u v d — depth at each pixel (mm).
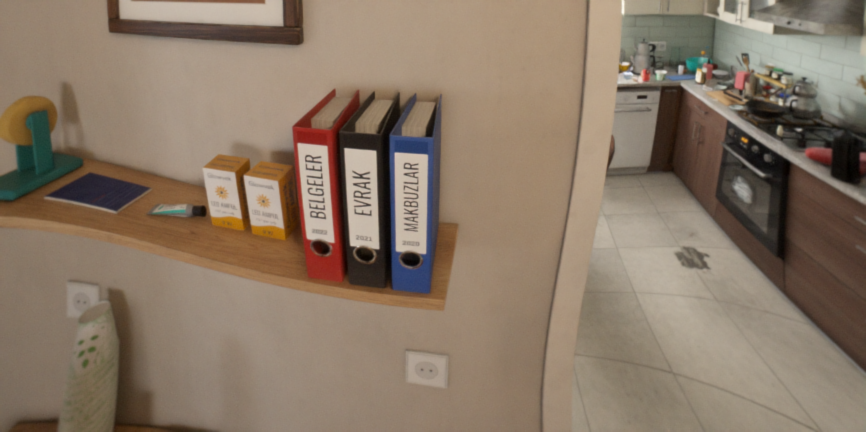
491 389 792
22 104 780
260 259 636
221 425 929
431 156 550
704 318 2015
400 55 761
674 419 1608
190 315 917
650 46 4080
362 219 575
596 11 685
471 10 734
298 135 579
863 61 2233
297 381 879
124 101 884
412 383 825
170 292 922
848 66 2308
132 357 963
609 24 683
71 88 916
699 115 3113
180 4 817
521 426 787
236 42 814
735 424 1632
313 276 600
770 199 2118
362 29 769
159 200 781
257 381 900
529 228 748
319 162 578
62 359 1000
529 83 727
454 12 739
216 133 842
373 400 847
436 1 743
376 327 825
